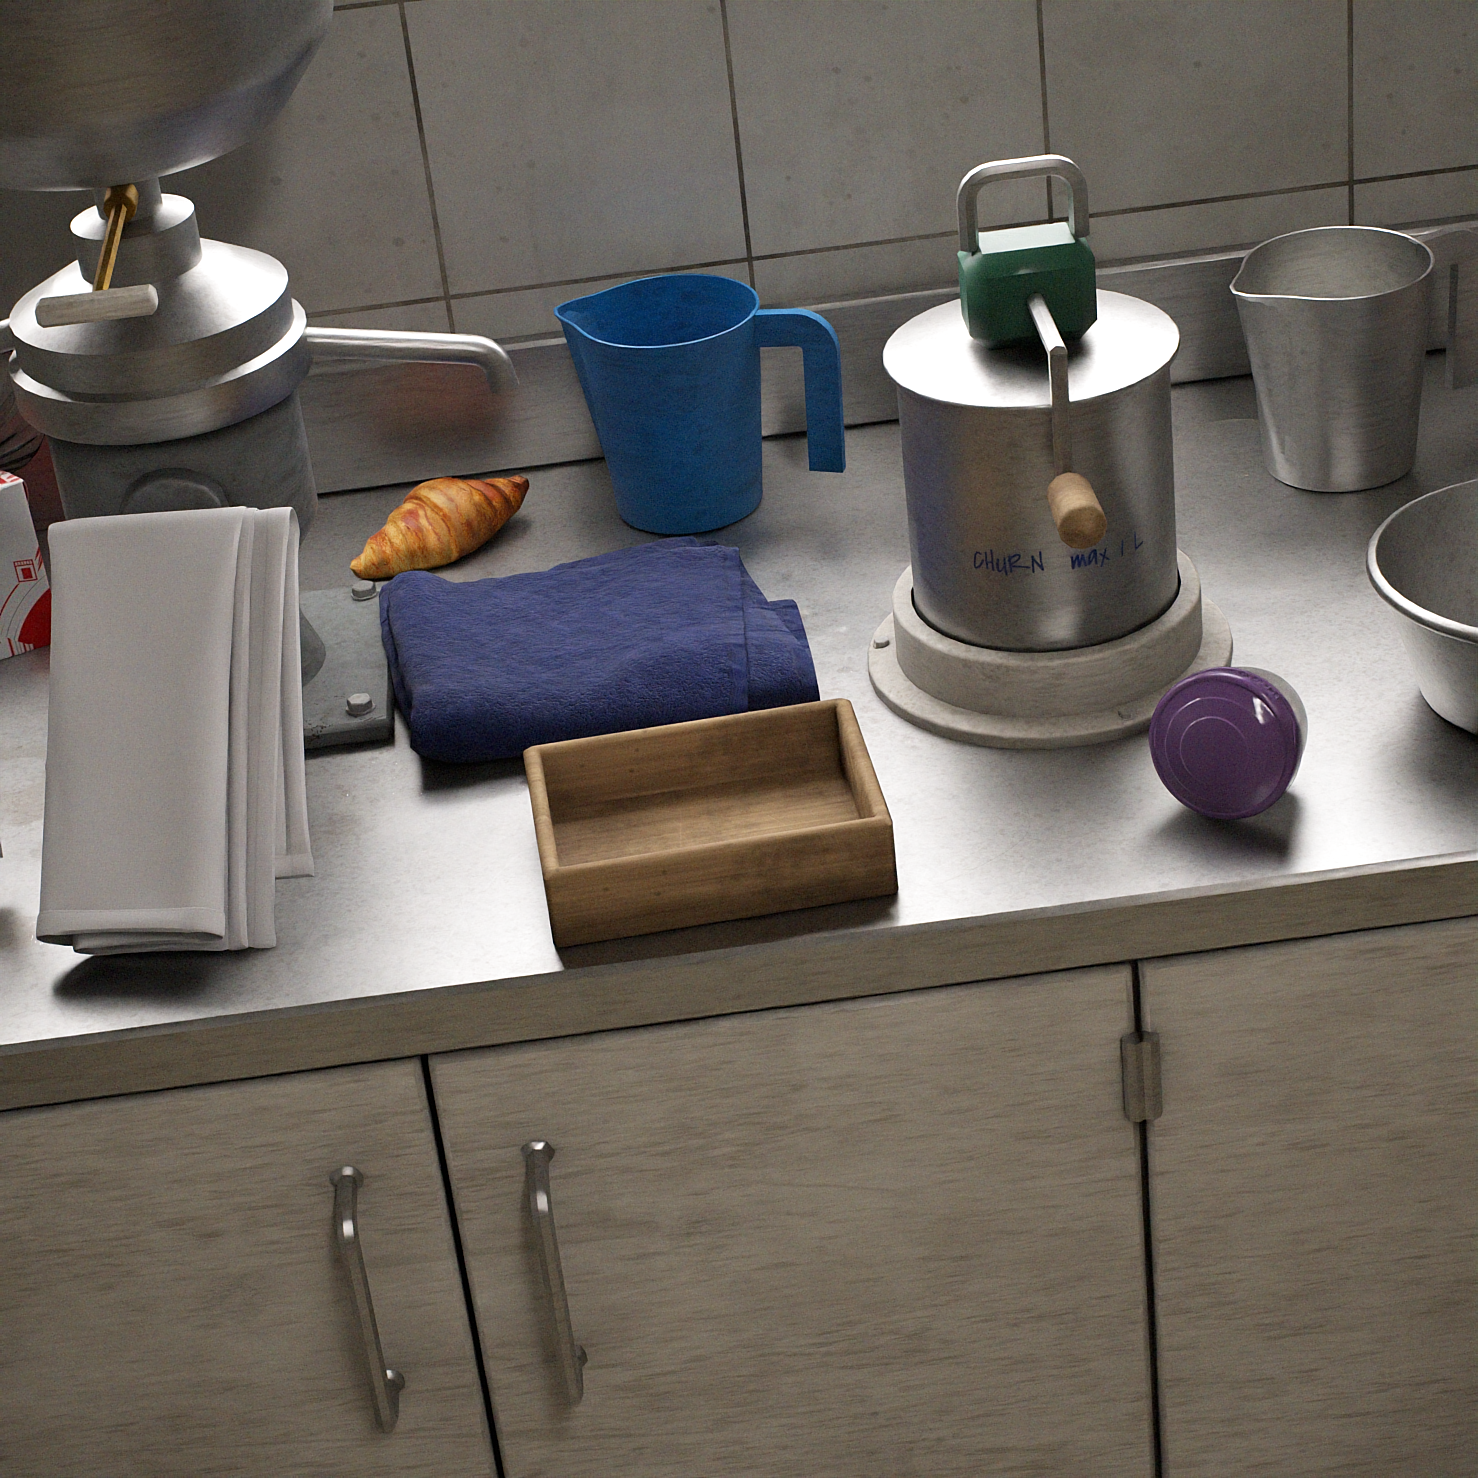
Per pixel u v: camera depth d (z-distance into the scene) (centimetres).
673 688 179.1
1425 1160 171.8
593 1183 167.8
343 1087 163.3
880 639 184.9
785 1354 174.7
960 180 207.6
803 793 171.8
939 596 177.0
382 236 206.1
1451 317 200.6
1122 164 208.0
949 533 174.0
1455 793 166.8
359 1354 172.1
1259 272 198.8
